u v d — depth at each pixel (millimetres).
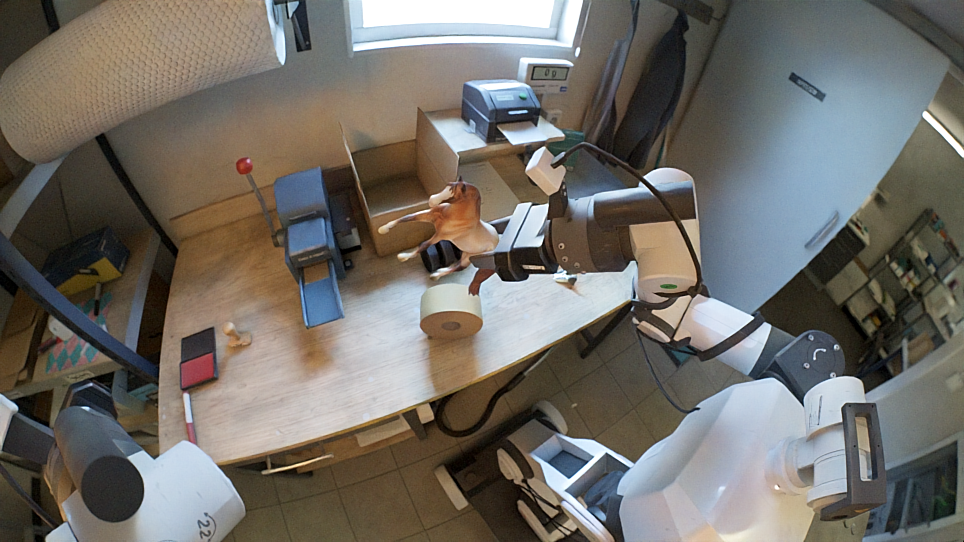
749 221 1337
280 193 648
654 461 311
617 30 967
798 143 963
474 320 601
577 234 308
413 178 1022
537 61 857
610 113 1136
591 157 1169
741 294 1464
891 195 1358
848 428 103
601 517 424
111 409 137
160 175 595
